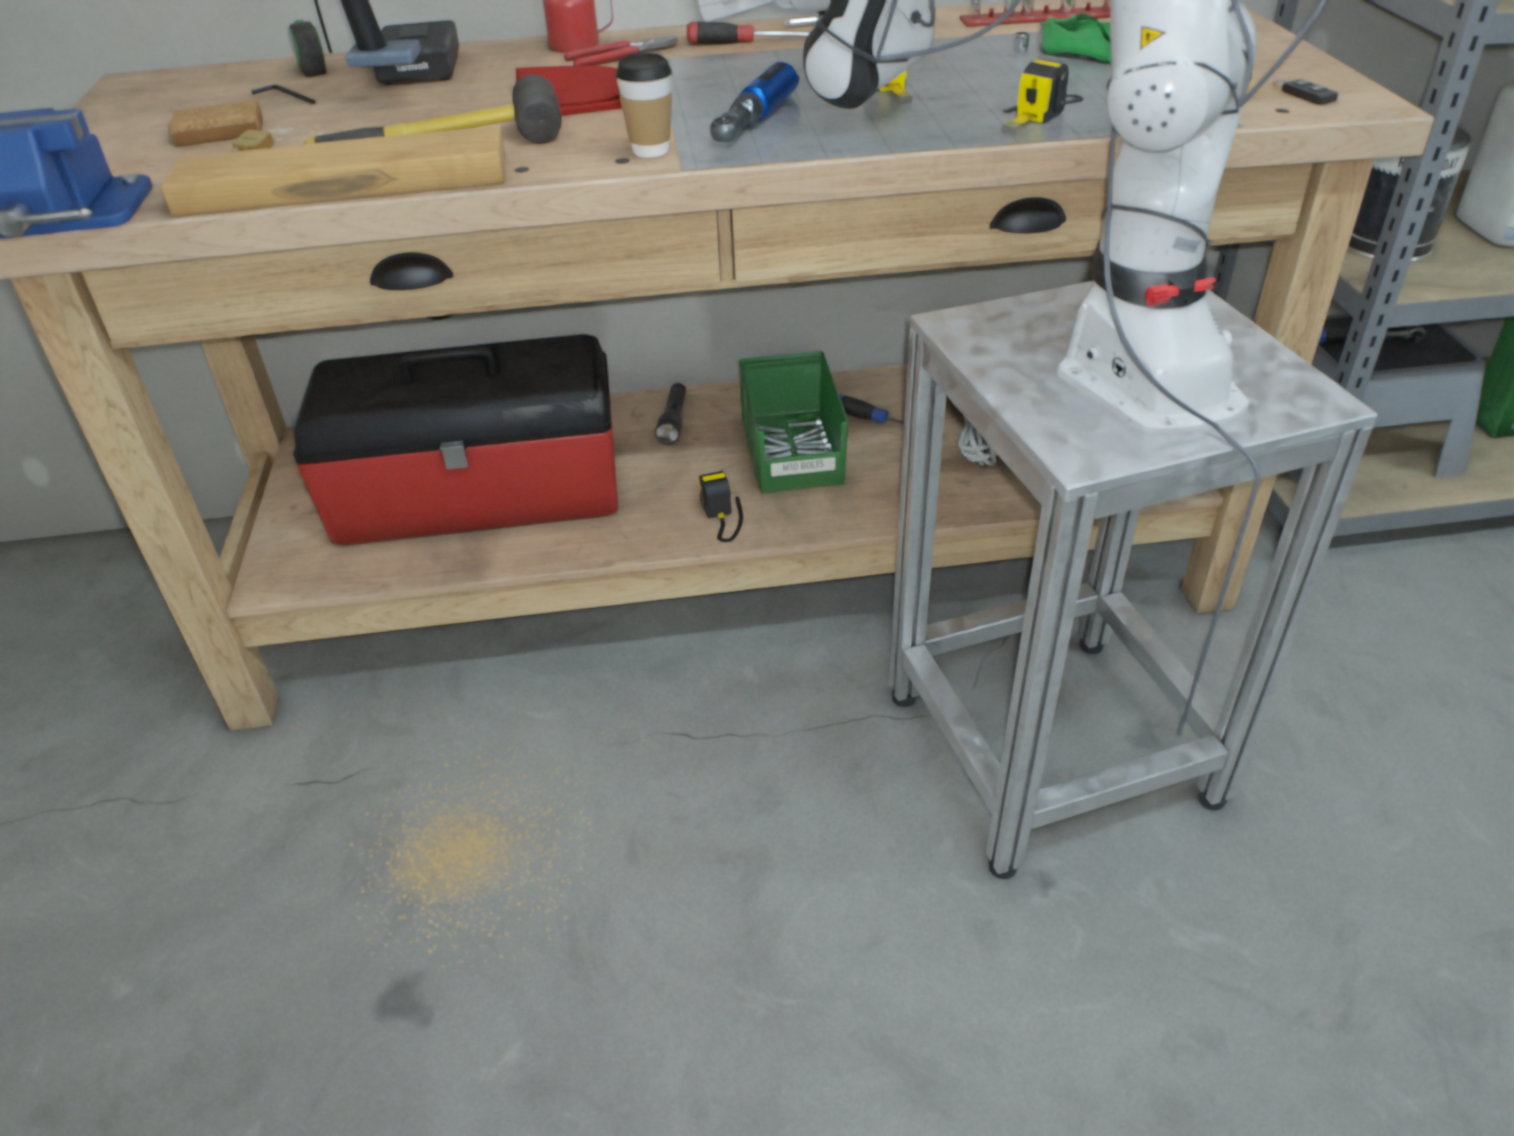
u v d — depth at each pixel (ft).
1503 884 5.173
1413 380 6.585
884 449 6.551
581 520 6.138
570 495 5.997
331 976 5.020
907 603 5.619
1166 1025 4.730
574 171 4.429
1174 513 6.169
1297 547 4.479
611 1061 4.693
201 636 5.694
